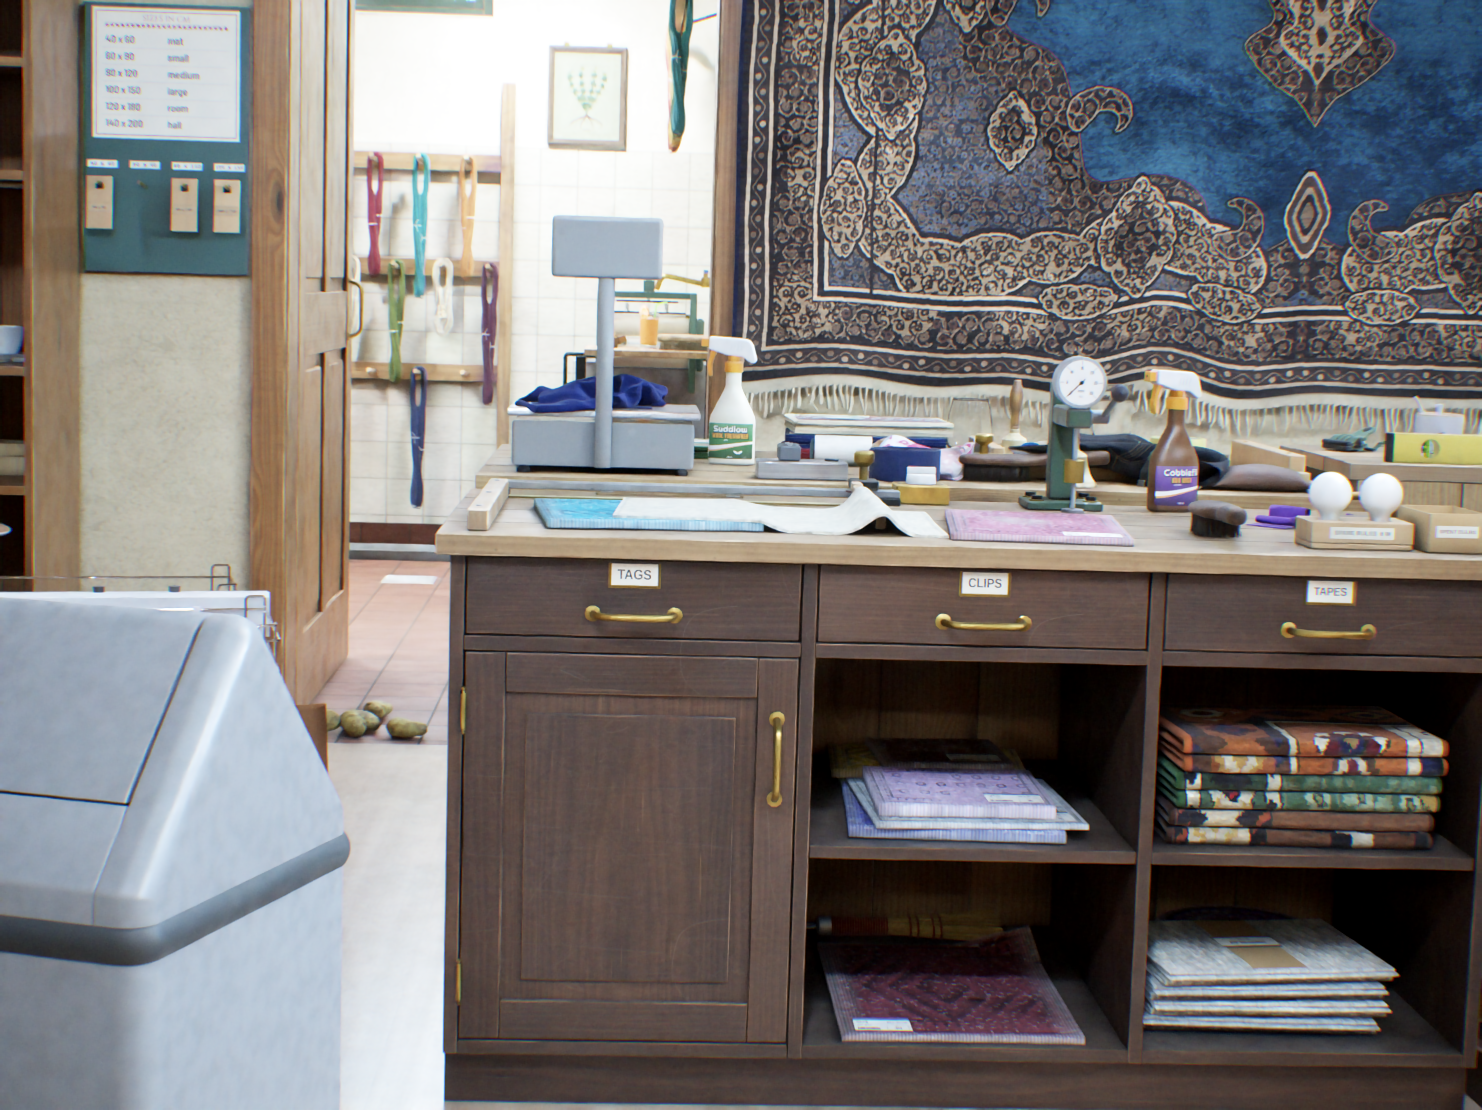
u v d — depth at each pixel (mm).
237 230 5486
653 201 9484
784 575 3160
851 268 5563
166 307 5555
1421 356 5666
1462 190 5619
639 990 3225
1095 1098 3302
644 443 3870
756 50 5510
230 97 5487
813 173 5537
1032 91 5550
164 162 5498
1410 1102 3325
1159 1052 3263
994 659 3187
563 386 3925
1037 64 5544
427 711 6141
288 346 5581
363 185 9423
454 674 3154
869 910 3870
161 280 5548
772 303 5582
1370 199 5607
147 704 1925
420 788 5225
